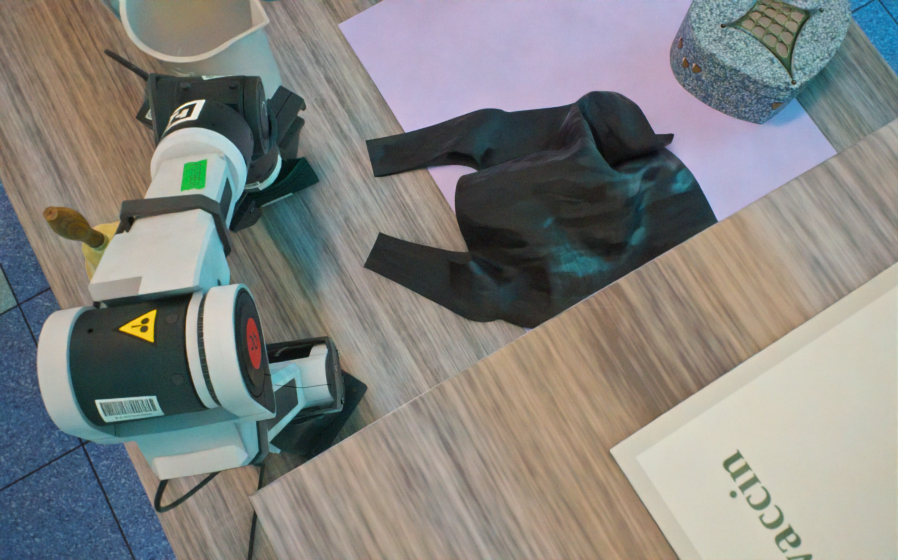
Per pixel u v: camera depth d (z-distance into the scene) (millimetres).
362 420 803
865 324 375
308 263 842
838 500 357
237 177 526
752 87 809
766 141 867
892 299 377
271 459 796
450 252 841
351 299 832
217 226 465
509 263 819
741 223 389
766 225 389
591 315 380
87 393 382
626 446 363
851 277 383
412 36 900
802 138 867
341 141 873
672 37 896
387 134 874
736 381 369
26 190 863
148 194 477
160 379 382
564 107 873
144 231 441
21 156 872
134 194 861
